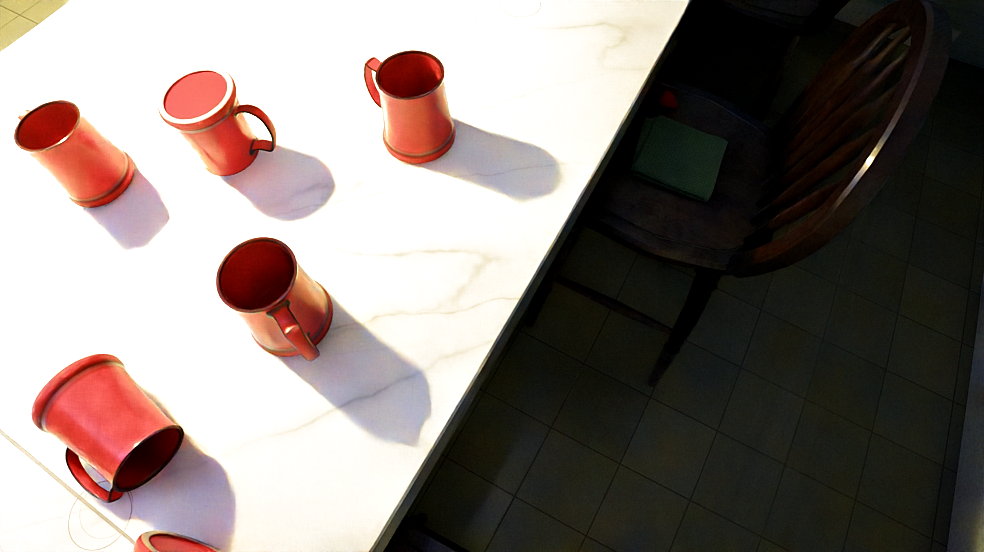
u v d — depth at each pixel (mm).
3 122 738
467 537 1310
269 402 554
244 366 572
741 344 1532
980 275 1624
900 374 1480
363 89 752
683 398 1464
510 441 1419
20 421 542
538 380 1494
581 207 719
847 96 835
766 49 1679
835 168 752
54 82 774
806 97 991
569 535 1309
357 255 633
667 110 1099
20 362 572
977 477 1287
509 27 809
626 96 743
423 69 654
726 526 1309
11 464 522
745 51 2084
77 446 463
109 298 609
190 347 581
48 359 574
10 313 600
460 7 831
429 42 795
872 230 1703
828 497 1333
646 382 1487
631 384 1485
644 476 1372
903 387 1463
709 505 1334
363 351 580
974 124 1915
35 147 613
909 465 1365
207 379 565
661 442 1411
